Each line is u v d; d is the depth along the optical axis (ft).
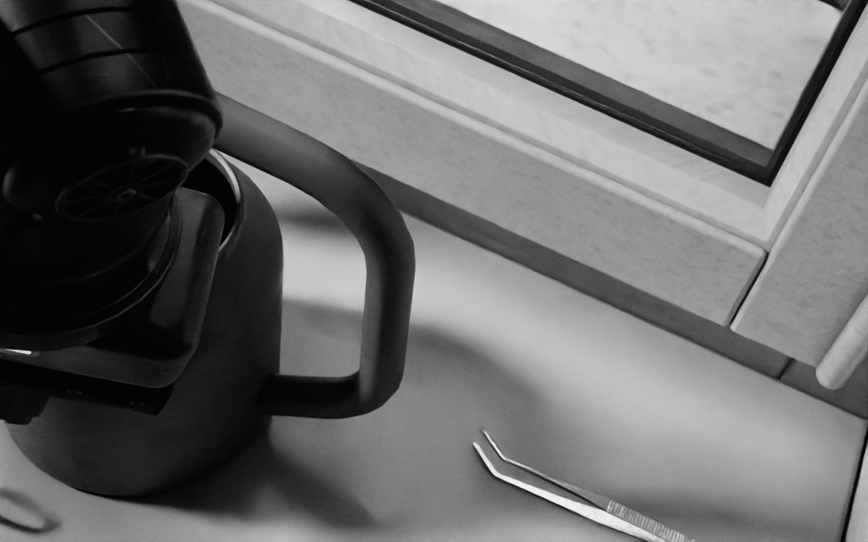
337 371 1.982
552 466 1.972
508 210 2.032
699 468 2.040
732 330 2.056
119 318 1.024
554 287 2.207
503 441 1.978
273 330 1.724
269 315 1.667
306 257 2.110
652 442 2.049
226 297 1.568
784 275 1.917
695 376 2.160
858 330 1.896
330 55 1.937
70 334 0.996
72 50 0.786
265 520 1.792
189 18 1.970
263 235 1.647
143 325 1.063
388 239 1.438
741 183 1.936
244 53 1.983
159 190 0.878
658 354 2.170
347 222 1.421
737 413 2.132
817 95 1.787
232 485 1.814
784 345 2.033
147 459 1.685
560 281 2.233
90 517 1.730
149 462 1.692
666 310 2.188
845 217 1.789
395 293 1.503
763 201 1.924
